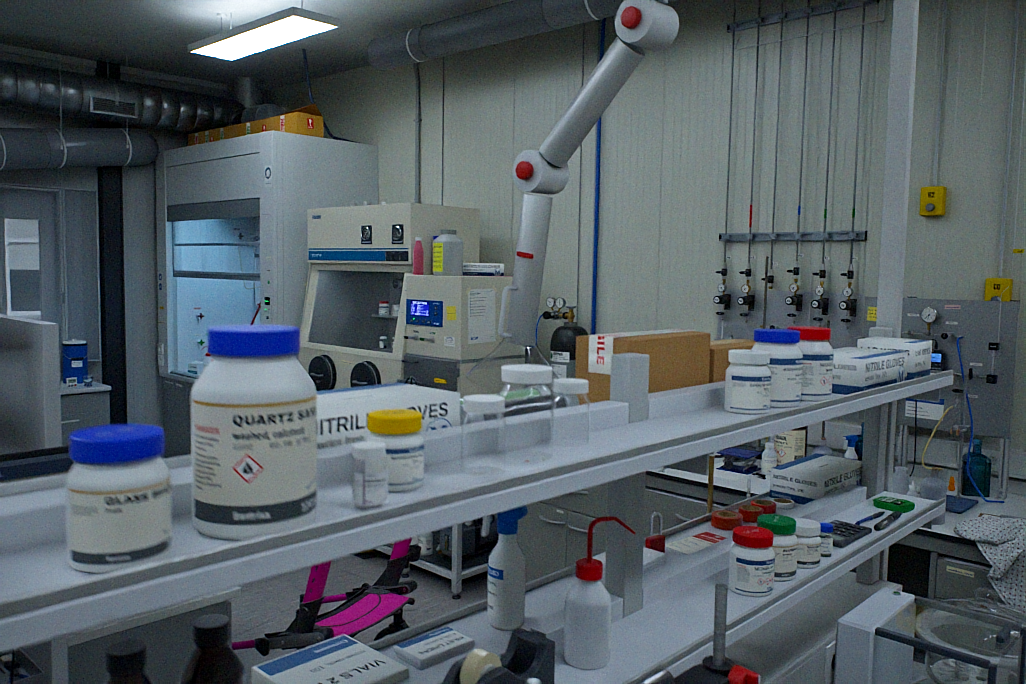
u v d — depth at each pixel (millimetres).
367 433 961
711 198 4315
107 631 2380
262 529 695
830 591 1999
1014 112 3363
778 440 3735
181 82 6959
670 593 1378
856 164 3763
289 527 708
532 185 2007
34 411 2259
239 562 652
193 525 733
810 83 3929
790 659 1644
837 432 3867
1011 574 2721
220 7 5048
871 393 1581
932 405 3495
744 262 4205
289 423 701
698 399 1399
